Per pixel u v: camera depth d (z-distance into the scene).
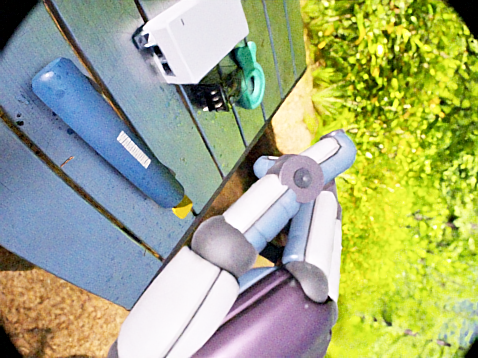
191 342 0.050
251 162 1.840
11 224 0.160
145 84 0.230
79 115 0.160
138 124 0.235
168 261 0.318
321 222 0.073
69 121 0.162
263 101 0.424
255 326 0.052
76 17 0.162
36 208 0.174
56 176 0.183
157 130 0.256
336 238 0.089
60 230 0.194
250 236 0.062
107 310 1.099
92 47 0.180
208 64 0.240
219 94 0.270
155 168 0.225
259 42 0.371
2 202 0.152
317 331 0.056
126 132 0.193
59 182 0.186
